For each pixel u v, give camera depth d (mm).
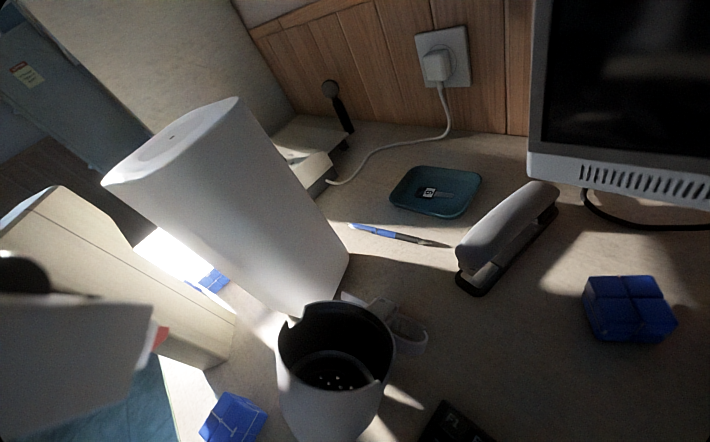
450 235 355
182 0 631
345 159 583
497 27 346
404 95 533
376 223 422
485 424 222
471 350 260
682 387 194
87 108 1151
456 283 303
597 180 205
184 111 701
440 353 269
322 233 323
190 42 664
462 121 486
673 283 235
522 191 297
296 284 295
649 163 173
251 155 236
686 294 227
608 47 149
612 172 194
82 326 104
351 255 399
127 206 1744
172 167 187
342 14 493
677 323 188
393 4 415
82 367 105
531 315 260
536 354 239
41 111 1073
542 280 276
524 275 286
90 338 107
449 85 437
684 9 121
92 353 108
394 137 565
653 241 261
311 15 540
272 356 339
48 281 118
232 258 250
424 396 250
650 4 128
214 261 277
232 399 279
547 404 215
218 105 248
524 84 372
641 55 142
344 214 465
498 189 373
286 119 885
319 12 521
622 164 186
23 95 1032
